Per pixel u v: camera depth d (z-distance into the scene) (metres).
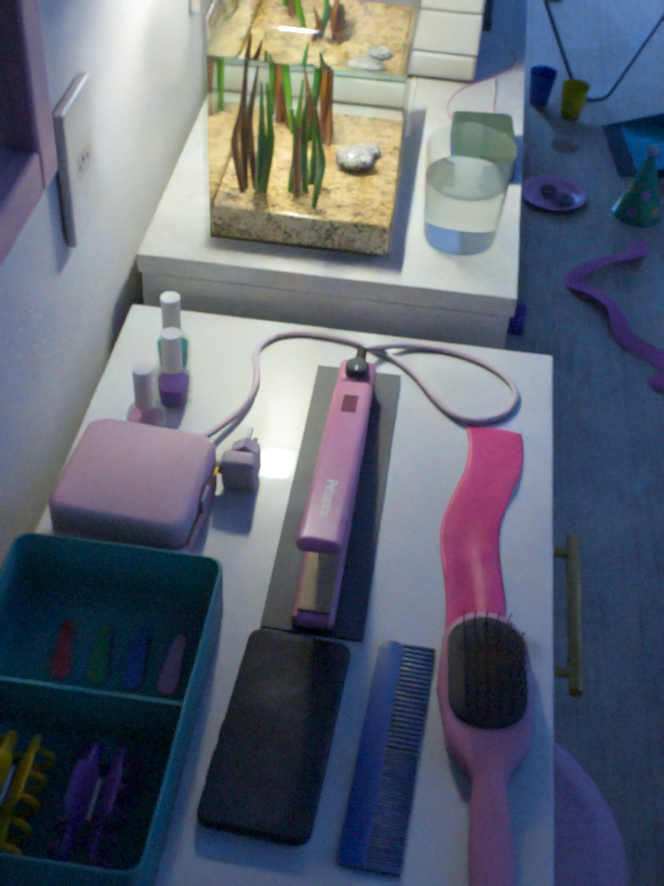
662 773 1.646
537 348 2.316
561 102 2.976
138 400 0.966
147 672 0.831
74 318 1.028
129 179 1.150
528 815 0.769
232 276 1.134
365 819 0.757
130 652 0.834
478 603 0.891
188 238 1.153
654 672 1.769
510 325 2.330
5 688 0.771
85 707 0.774
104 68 1.021
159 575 0.861
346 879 0.731
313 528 0.823
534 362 1.105
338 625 0.869
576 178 2.786
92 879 0.677
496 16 1.557
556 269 2.513
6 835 0.738
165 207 1.190
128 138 1.127
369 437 1.016
